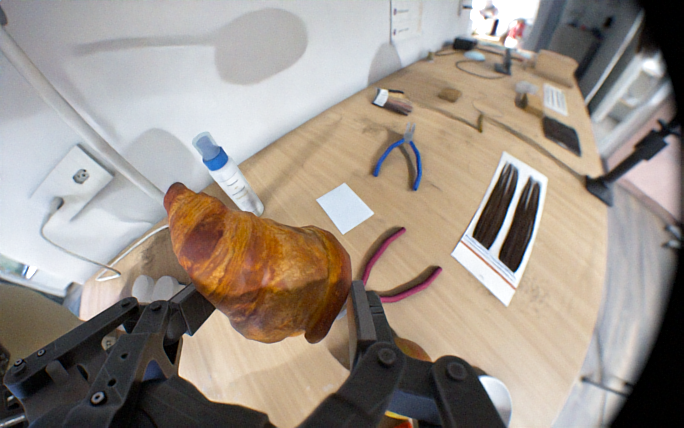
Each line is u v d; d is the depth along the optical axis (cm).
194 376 16.1
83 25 12.1
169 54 21.0
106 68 17.1
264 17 23.9
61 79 14.0
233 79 28.8
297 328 6.4
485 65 38.2
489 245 14.2
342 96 44.8
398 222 21.4
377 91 37.3
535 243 10.9
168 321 5.7
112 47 16.0
